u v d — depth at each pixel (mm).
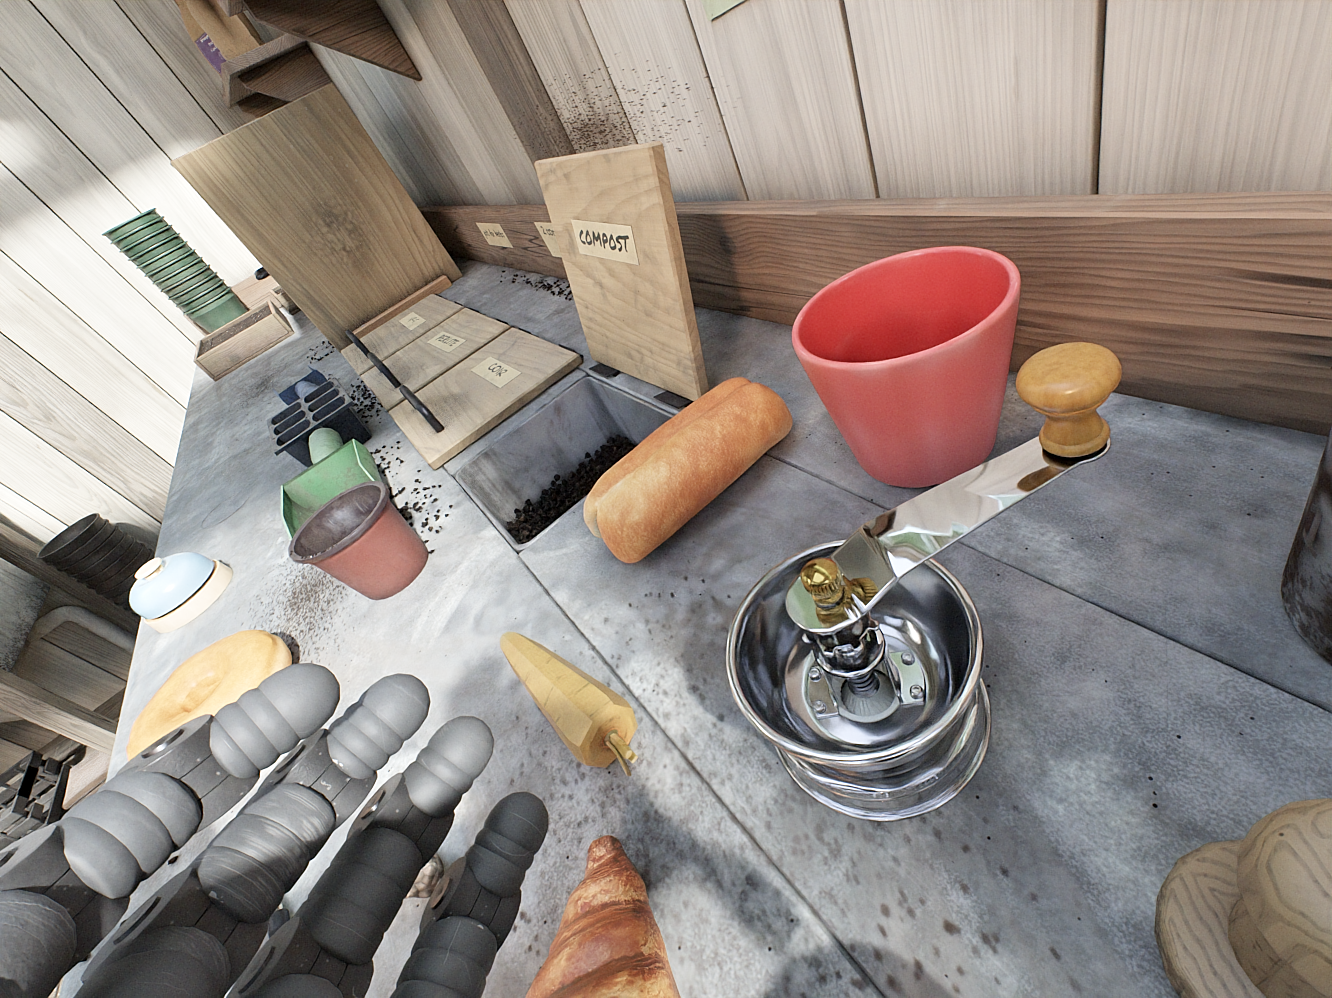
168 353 1623
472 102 806
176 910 71
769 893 219
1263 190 258
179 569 537
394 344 906
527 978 228
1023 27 284
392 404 717
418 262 1069
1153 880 183
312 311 1002
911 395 272
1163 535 259
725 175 516
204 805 72
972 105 325
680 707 288
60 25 1329
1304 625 208
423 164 1162
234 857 78
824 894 212
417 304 1037
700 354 451
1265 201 237
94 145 1418
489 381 649
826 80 382
